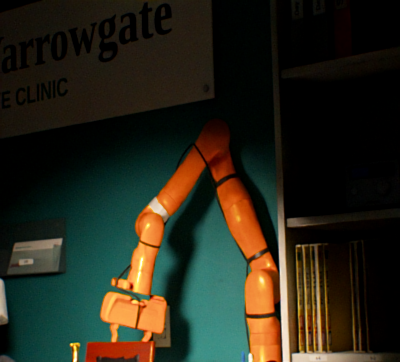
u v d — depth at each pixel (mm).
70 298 3256
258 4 2893
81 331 3217
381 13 2540
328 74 2413
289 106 2462
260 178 2847
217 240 2922
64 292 3274
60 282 3288
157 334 3024
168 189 2711
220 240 2916
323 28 2379
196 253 2964
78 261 3246
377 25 2505
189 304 2967
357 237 2637
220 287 2904
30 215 3393
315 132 2588
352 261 2307
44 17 3387
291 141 2456
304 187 2501
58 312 3284
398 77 2477
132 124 3148
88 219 3233
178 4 3043
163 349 3014
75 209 3270
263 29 2876
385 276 2387
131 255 3114
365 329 2289
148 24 3109
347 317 2431
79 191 3265
